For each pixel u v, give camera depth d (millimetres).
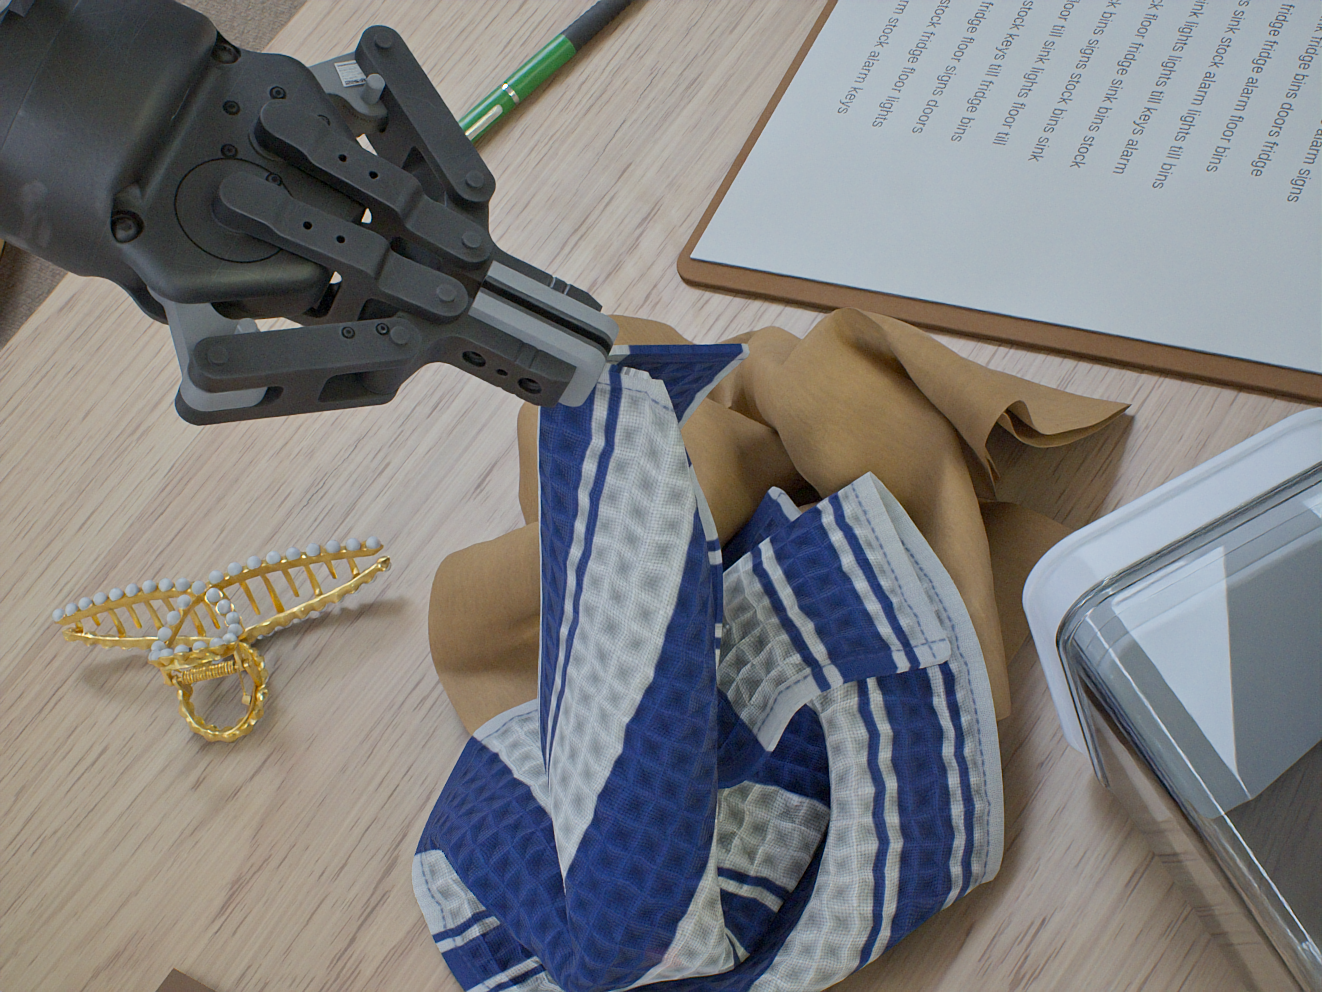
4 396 1085
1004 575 890
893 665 828
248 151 747
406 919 889
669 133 1067
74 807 954
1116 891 825
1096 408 920
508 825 861
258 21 2402
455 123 772
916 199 1005
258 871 916
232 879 917
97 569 1017
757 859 845
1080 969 813
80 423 1064
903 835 819
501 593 915
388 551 983
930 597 852
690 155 1057
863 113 1038
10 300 2278
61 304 1108
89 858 939
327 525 998
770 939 838
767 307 1001
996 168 1003
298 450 1023
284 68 763
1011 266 974
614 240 1042
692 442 902
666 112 1075
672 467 772
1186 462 909
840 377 871
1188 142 985
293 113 747
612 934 804
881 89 1043
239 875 918
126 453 1048
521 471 965
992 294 969
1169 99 1000
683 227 1036
